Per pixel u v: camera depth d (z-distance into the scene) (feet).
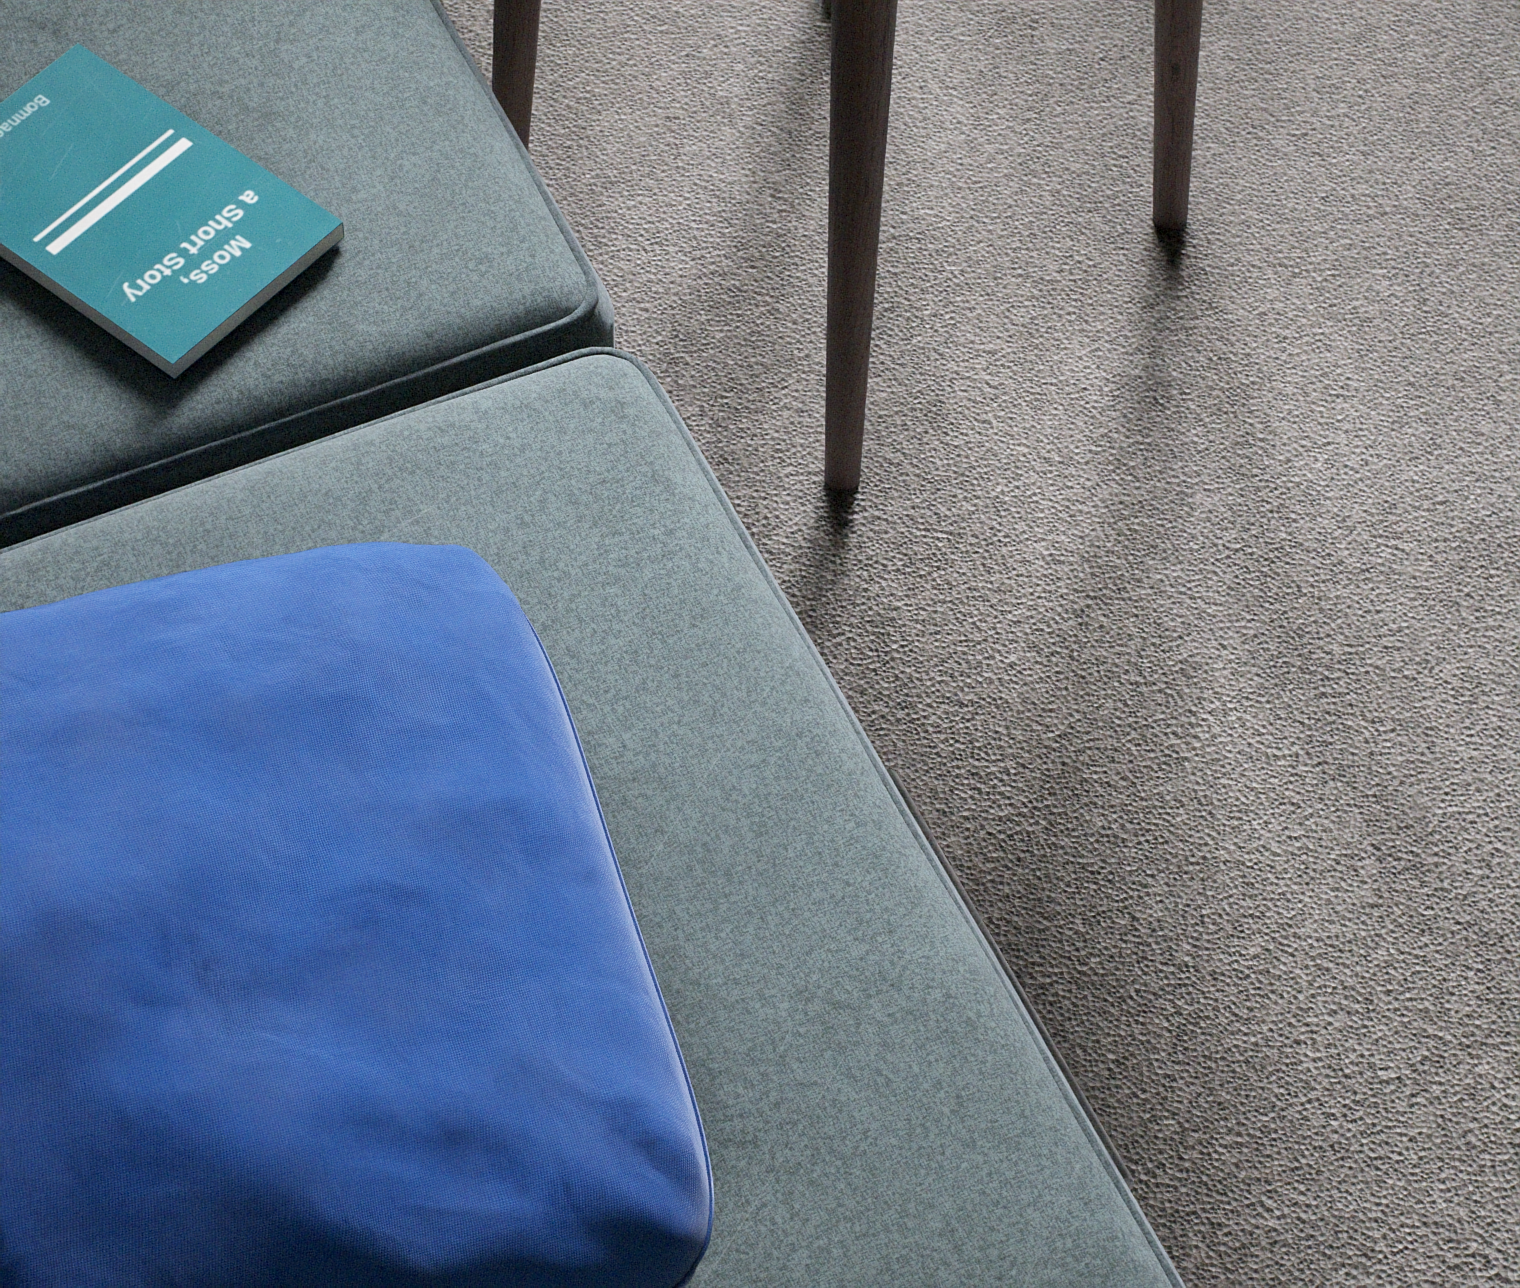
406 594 6.327
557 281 7.156
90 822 5.989
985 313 8.939
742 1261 6.097
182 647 6.225
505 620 6.355
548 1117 5.826
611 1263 5.756
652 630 6.727
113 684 6.186
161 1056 5.777
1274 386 8.837
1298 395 8.824
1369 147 9.221
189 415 6.973
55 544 6.823
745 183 9.138
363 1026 5.857
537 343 7.130
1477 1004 7.991
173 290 7.053
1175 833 8.201
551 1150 5.796
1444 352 8.895
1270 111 9.277
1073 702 8.374
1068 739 8.323
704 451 8.720
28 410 6.965
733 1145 6.208
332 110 7.346
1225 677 8.413
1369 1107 7.861
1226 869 8.155
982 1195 6.162
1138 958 8.039
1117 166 9.180
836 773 6.581
